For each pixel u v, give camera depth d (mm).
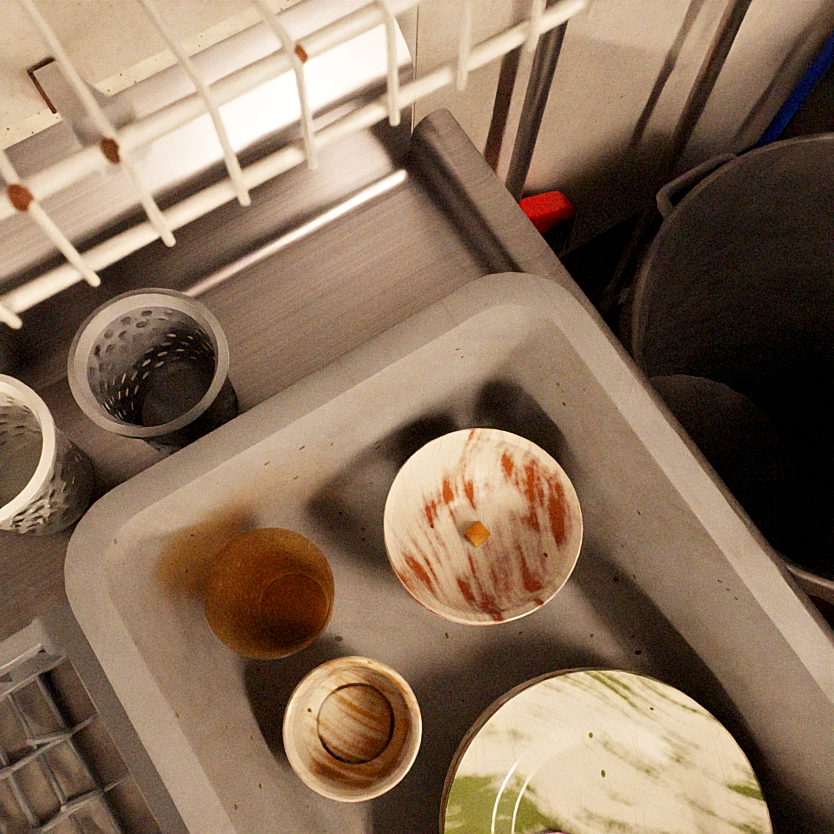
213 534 665
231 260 798
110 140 211
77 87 214
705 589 609
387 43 235
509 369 689
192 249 752
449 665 714
